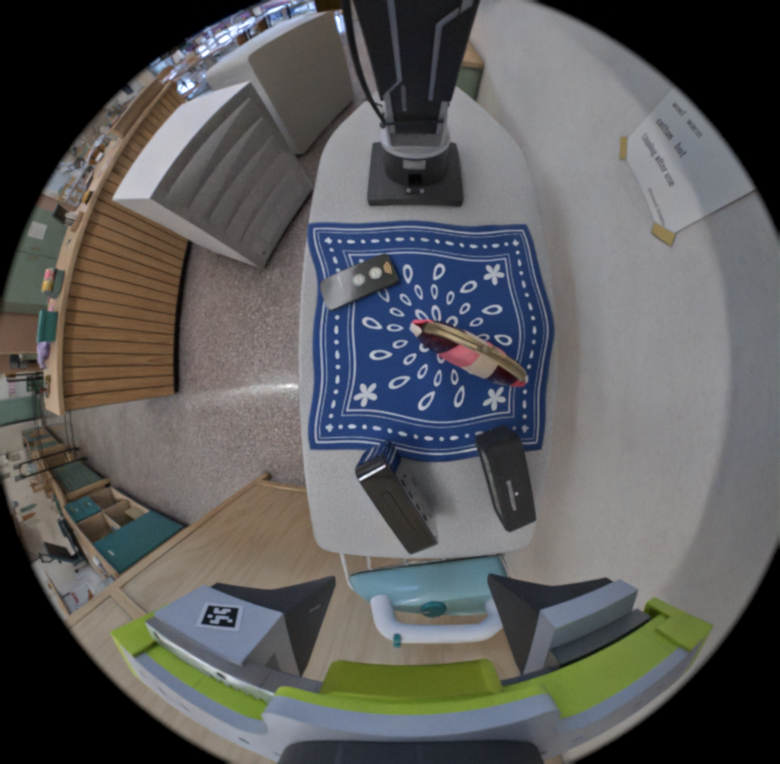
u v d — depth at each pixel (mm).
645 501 168
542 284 301
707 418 102
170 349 1158
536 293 303
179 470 1332
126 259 681
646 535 151
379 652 338
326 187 303
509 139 277
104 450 1420
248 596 60
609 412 254
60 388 372
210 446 1293
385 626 247
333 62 597
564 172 255
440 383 320
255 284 1196
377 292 314
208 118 319
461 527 336
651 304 168
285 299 1196
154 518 1229
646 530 154
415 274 309
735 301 61
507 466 253
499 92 327
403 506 253
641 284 178
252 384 1242
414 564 359
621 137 110
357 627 408
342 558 371
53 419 1605
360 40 885
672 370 148
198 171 457
